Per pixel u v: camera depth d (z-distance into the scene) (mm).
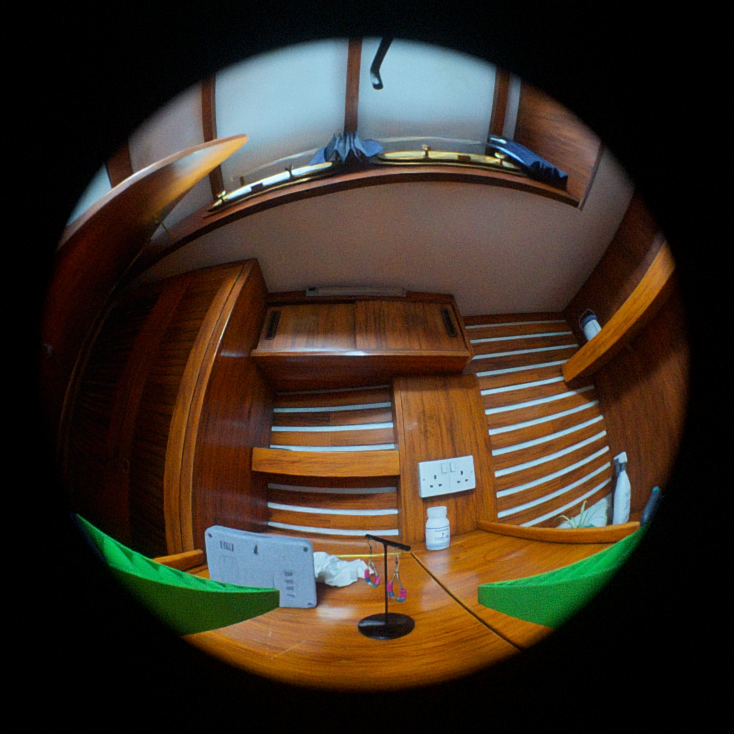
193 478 261
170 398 324
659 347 190
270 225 453
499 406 598
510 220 418
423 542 411
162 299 457
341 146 378
